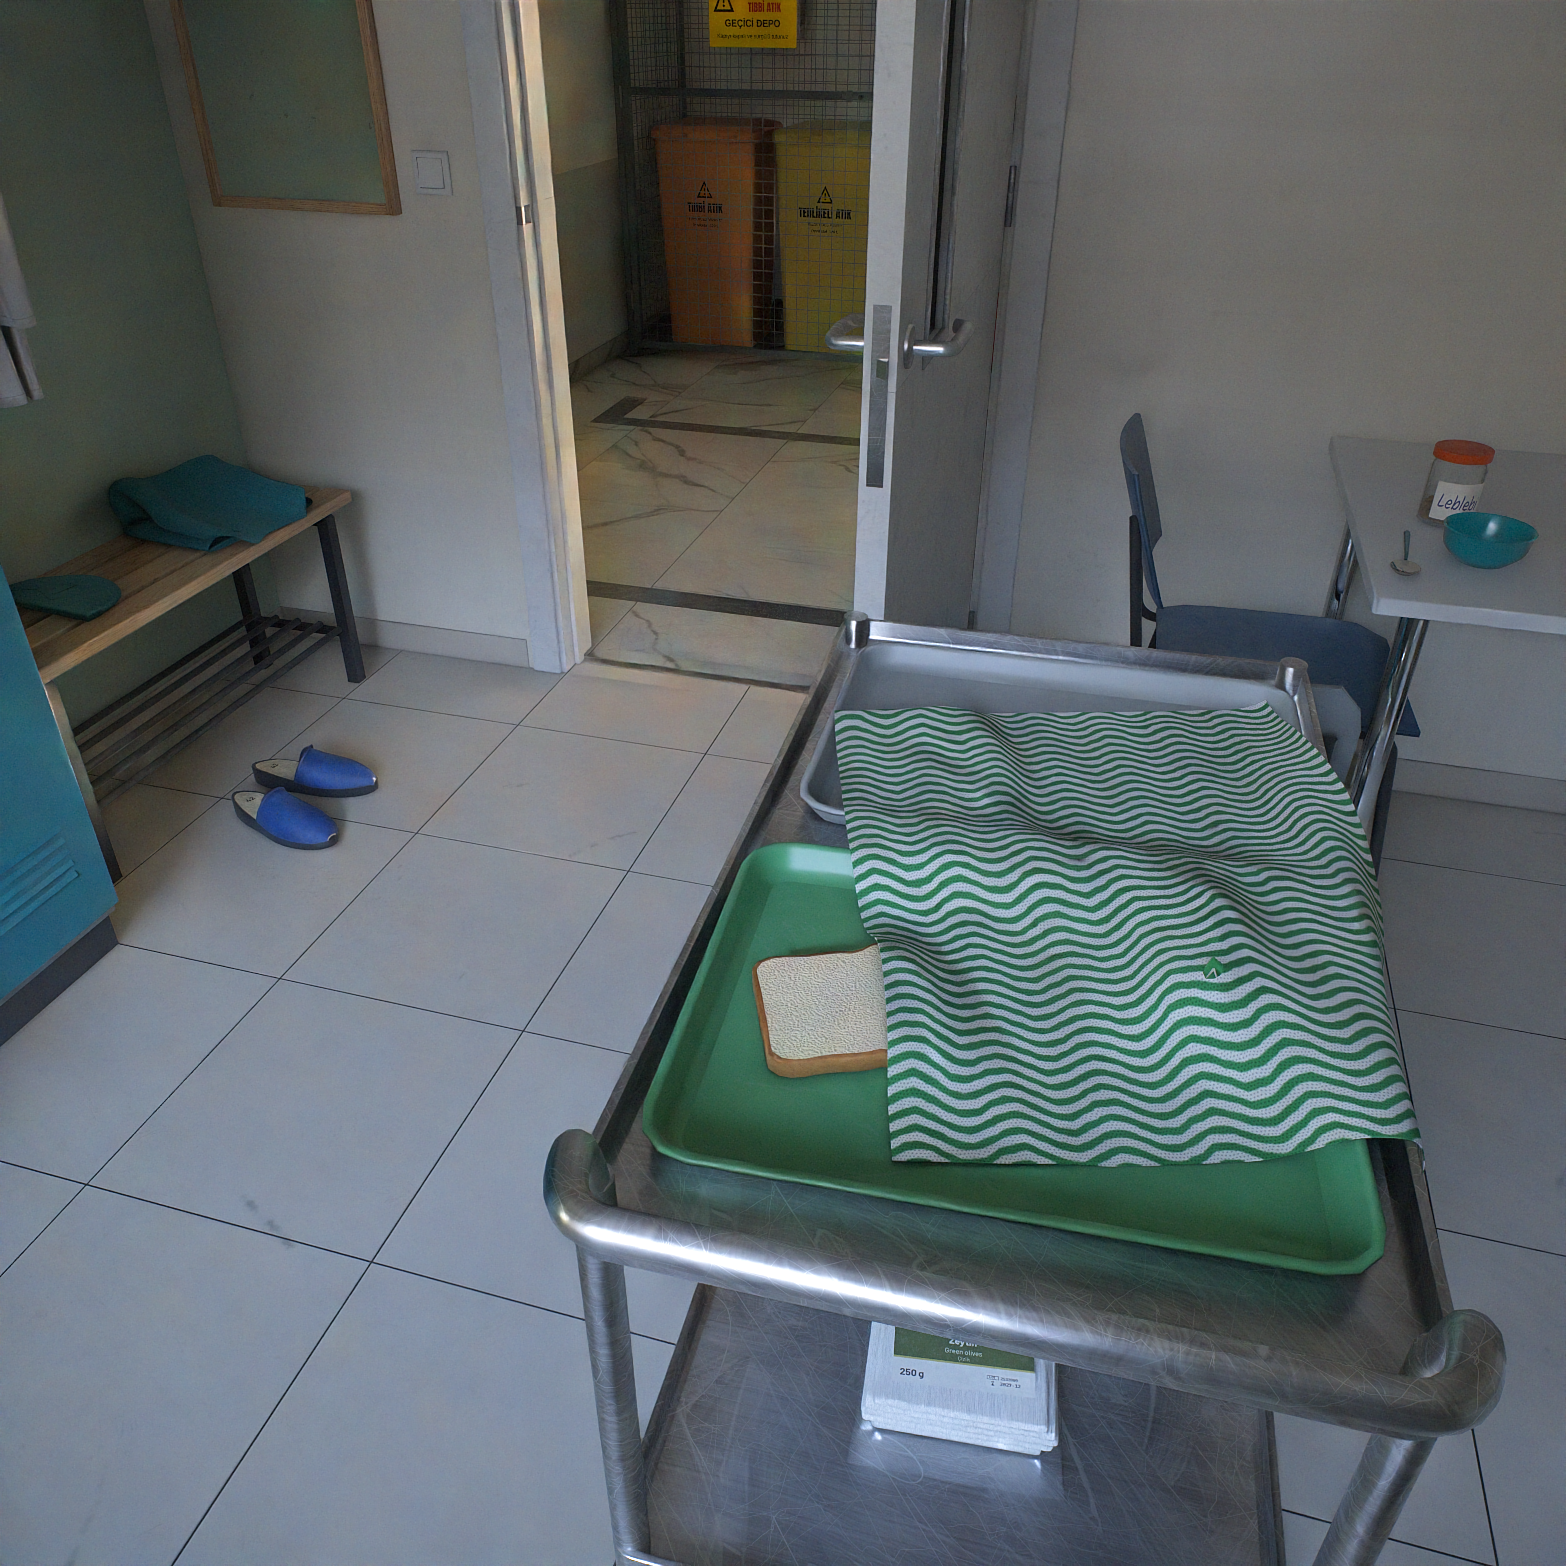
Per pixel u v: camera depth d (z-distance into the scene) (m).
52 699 2.138
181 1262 1.644
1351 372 2.245
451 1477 1.407
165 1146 1.808
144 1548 1.342
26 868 1.922
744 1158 0.711
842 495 4.147
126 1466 1.417
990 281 2.208
